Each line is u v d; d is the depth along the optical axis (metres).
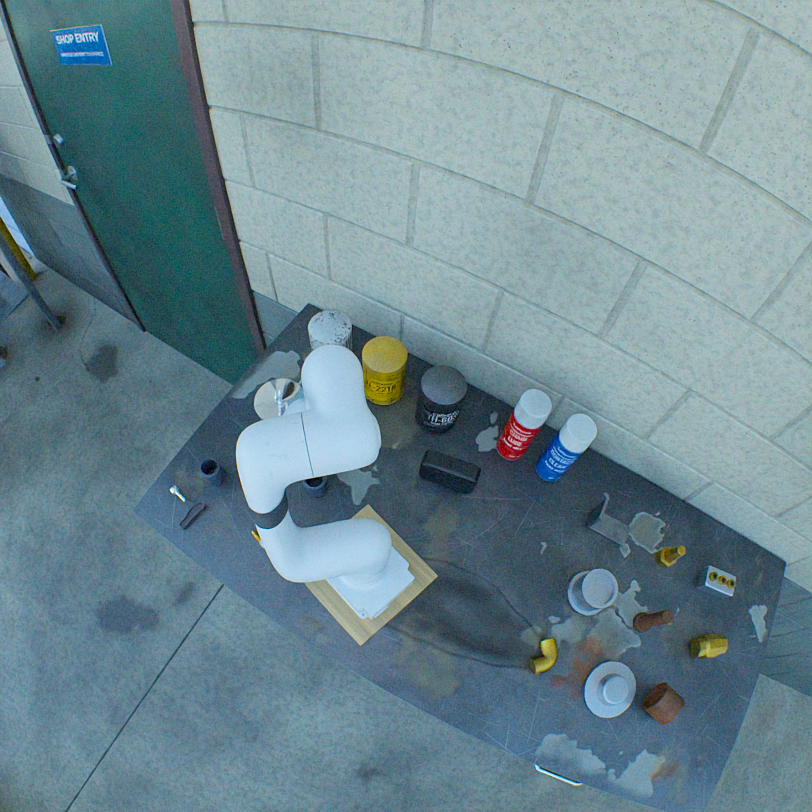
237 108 0.822
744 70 0.352
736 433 0.775
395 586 0.829
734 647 0.831
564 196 0.646
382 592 0.823
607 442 1.030
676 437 0.885
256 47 0.678
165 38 0.730
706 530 0.973
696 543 0.958
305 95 0.727
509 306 0.890
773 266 0.513
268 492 0.556
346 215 0.929
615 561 0.941
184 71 0.776
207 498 0.984
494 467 1.043
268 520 0.577
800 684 1.386
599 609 0.874
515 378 1.047
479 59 0.537
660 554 0.930
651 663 0.828
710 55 0.364
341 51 0.622
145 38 0.748
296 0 0.568
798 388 0.614
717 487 0.912
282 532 0.605
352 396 0.567
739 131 0.413
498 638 0.864
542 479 1.032
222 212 1.115
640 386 0.846
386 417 1.095
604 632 0.866
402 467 1.037
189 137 0.959
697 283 0.617
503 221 0.745
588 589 0.853
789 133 0.370
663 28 0.373
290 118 0.787
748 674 0.795
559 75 0.499
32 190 1.738
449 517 0.986
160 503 0.971
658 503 1.007
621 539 0.958
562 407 1.030
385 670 0.831
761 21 0.291
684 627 0.863
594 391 0.932
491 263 0.832
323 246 1.046
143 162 1.129
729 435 0.790
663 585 0.912
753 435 0.750
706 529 0.975
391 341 1.015
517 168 0.651
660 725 0.759
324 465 0.550
